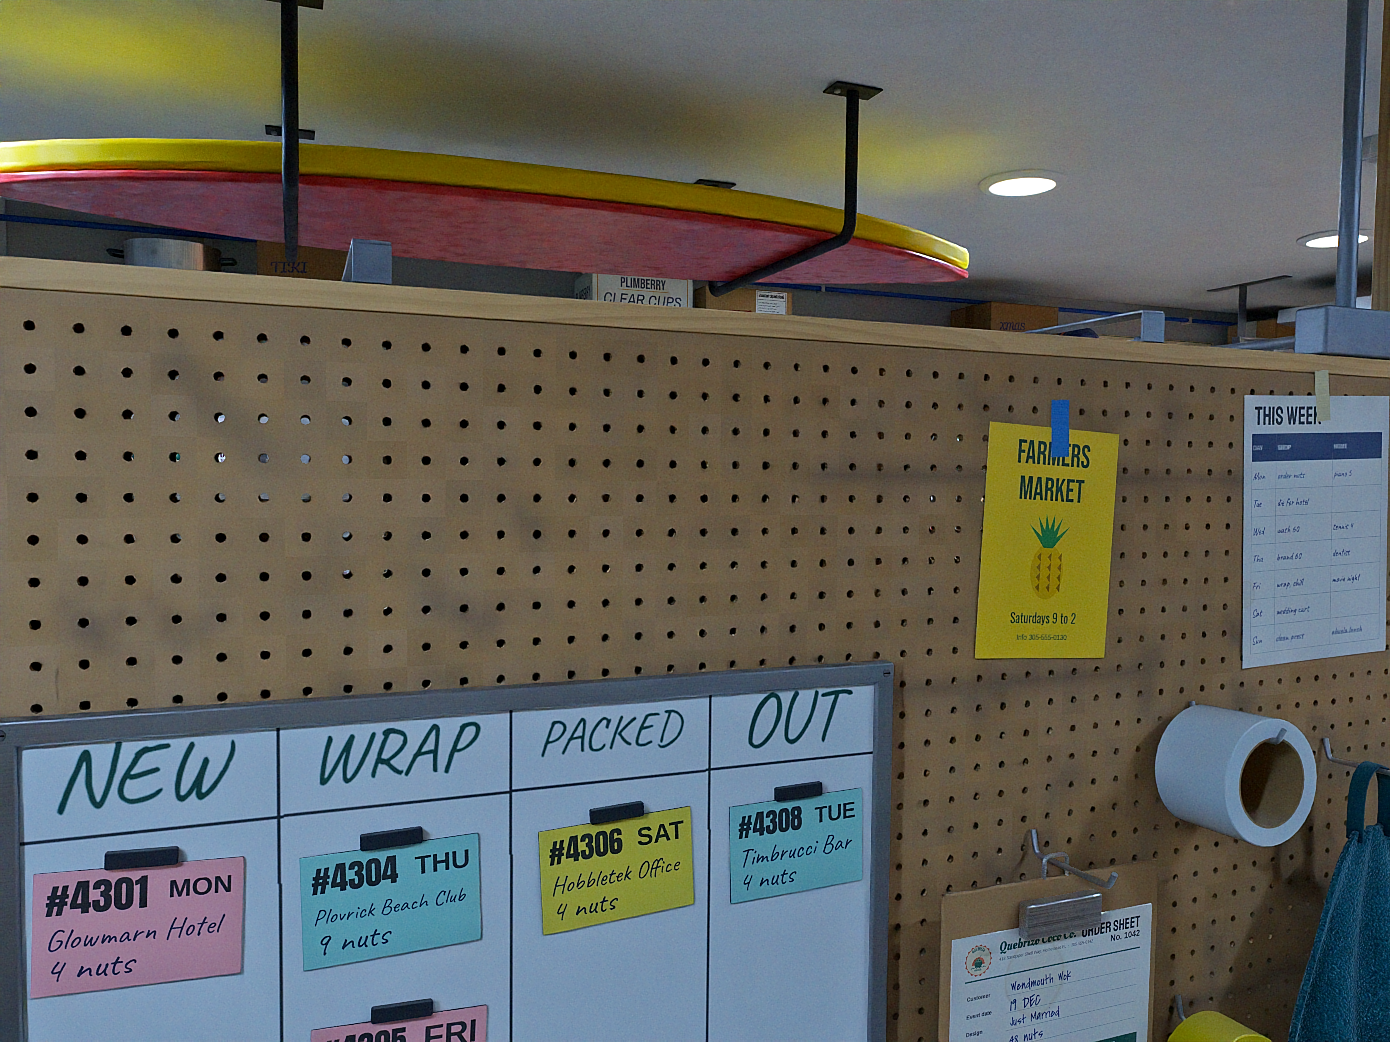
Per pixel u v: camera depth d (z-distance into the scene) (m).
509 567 0.711
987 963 0.835
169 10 1.473
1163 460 0.925
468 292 0.692
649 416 0.743
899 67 1.649
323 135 2.016
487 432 0.701
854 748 0.808
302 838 0.660
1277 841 0.872
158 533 0.630
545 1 1.432
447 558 0.695
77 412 0.645
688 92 1.767
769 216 1.770
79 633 0.617
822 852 0.800
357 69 1.682
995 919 0.838
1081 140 1.996
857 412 0.806
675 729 0.751
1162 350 0.918
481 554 0.703
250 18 1.496
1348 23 1.015
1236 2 1.412
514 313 0.704
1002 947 0.839
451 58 1.633
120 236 2.625
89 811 0.614
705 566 0.768
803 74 1.682
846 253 1.945
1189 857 0.960
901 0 1.417
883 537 0.820
